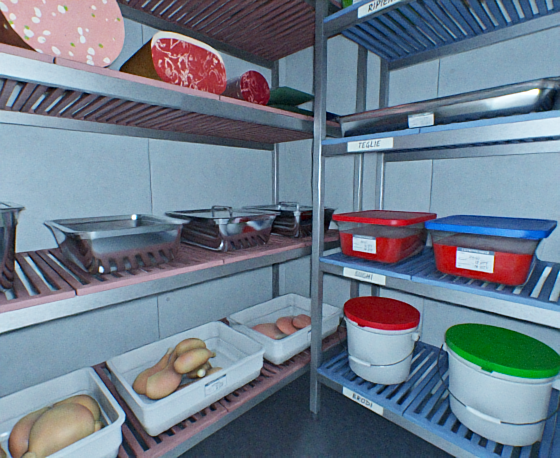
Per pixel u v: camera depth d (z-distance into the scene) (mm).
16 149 901
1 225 519
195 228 917
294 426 1056
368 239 908
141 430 784
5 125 879
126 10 1017
